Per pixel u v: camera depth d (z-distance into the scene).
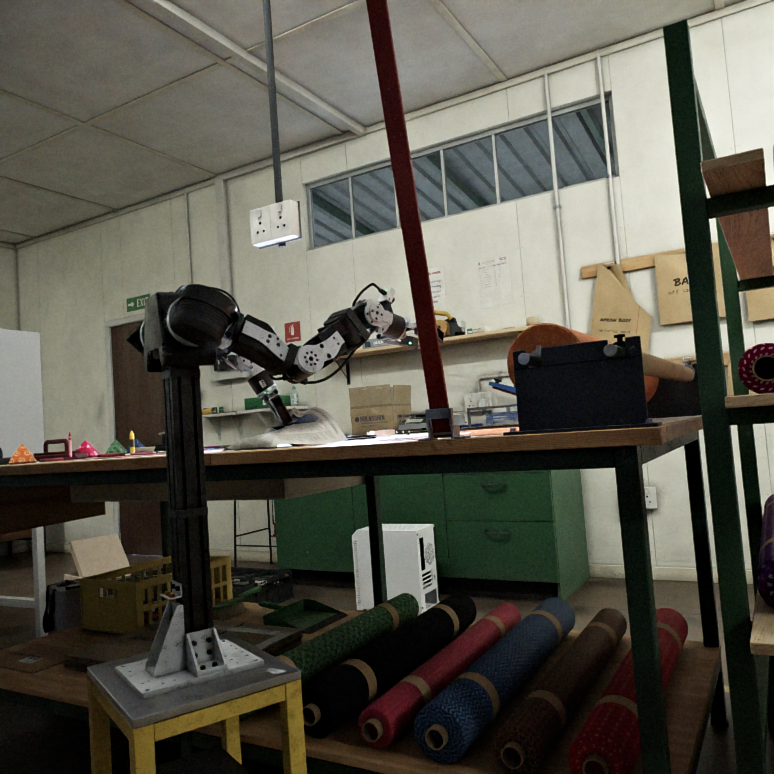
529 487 3.454
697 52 3.651
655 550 3.716
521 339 1.345
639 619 1.178
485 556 3.567
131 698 1.242
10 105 4.054
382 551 2.578
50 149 4.681
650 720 1.167
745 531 3.499
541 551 3.417
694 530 2.013
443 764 1.411
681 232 3.676
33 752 2.130
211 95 4.107
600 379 1.206
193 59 3.707
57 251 6.418
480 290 4.255
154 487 2.482
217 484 2.326
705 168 1.037
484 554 3.570
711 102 3.612
